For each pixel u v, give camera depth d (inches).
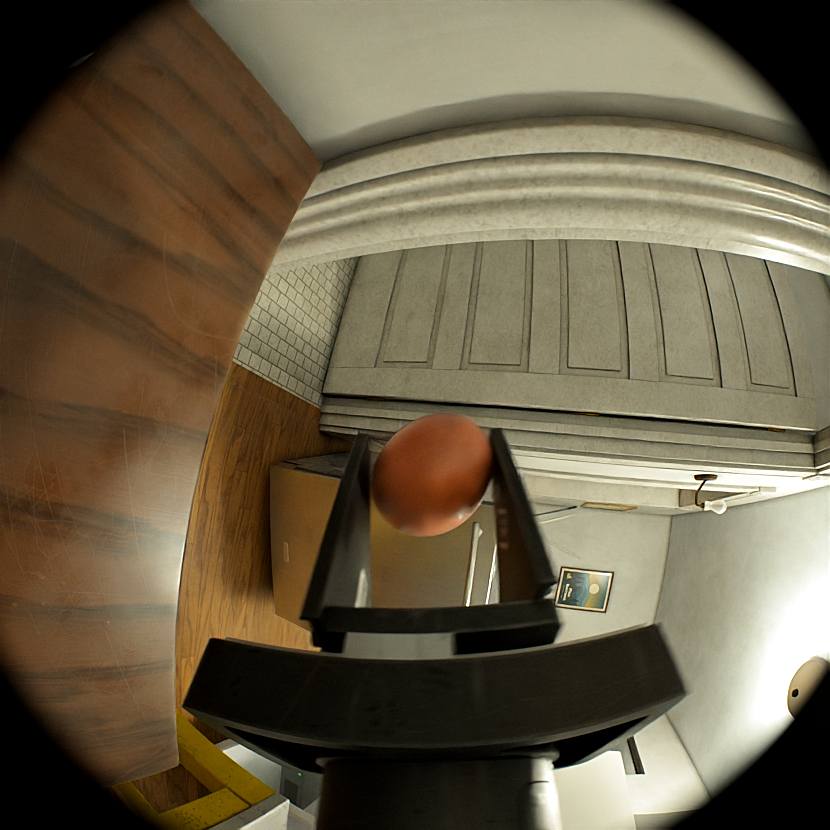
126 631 4.57
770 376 31.39
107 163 3.56
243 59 5.62
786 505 45.89
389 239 12.50
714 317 36.58
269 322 46.43
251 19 4.36
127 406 5.01
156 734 4.39
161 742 4.42
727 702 40.99
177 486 6.09
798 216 4.95
